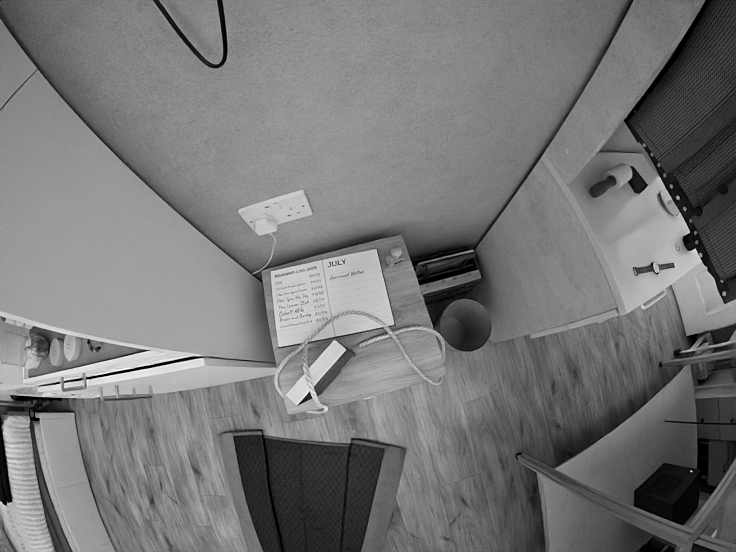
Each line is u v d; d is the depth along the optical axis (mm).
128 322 245
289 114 329
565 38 238
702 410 700
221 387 1074
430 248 986
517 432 987
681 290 1078
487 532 829
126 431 967
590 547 561
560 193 513
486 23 230
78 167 172
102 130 207
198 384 790
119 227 251
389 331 616
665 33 110
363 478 929
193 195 408
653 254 431
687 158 203
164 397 1046
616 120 291
